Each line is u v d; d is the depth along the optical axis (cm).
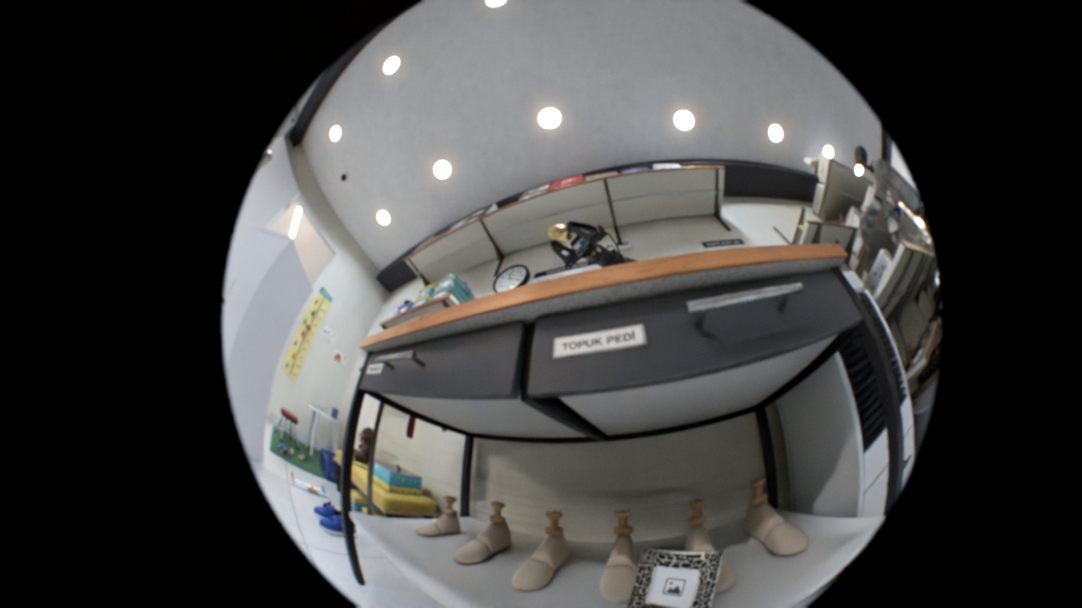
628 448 64.7
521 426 50.9
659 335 23.7
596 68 74.3
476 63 57.5
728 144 110.0
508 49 53.2
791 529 12.7
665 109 97.8
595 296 28.1
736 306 22.7
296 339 74.5
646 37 45.0
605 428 52.3
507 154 129.4
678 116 100.6
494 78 73.4
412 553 15.8
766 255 21.9
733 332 21.1
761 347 18.9
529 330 31.7
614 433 61.2
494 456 73.0
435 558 18.2
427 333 34.5
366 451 67.5
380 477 47.0
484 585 15.0
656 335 23.8
